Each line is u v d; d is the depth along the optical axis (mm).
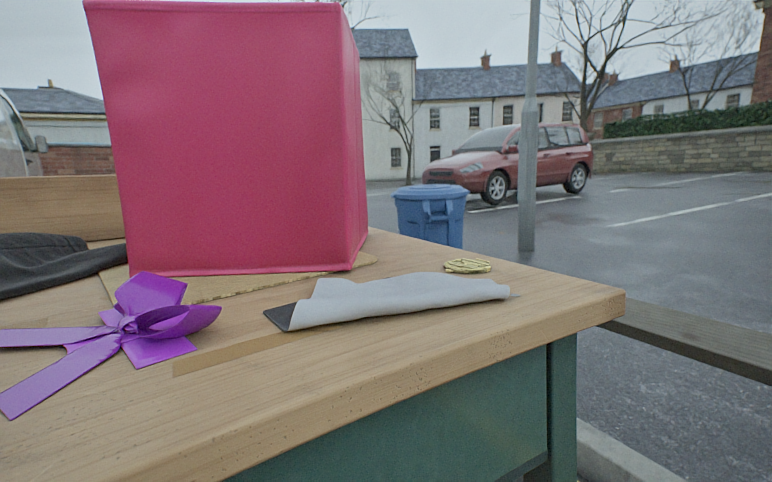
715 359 1232
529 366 410
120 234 833
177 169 504
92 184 803
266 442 246
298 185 503
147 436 234
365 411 280
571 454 464
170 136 498
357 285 461
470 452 379
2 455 231
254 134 498
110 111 499
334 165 500
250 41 482
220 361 310
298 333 350
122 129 500
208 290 469
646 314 1371
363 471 319
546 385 442
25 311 446
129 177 510
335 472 306
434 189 3051
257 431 242
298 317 348
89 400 274
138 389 281
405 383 295
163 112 494
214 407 255
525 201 4386
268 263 524
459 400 365
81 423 251
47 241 626
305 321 348
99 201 811
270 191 508
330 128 493
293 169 500
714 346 1215
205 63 486
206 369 300
